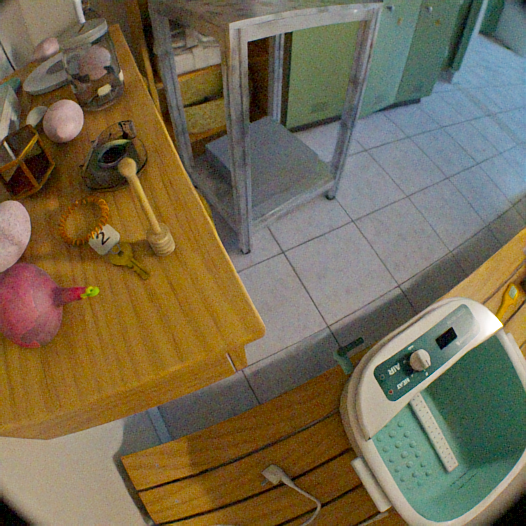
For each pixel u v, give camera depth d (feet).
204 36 3.399
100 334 0.809
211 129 4.709
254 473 1.606
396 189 4.651
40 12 2.557
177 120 3.476
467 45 5.325
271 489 1.562
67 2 2.679
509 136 5.697
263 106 4.805
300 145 3.915
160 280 0.896
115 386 0.739
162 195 1.049
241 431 1.748
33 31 2.725
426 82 5.159
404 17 3.518
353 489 1.541
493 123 5.887
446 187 4.717
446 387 1.745
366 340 3.521
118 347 0.794
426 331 1.444
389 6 3.173
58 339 0.793
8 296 0.613
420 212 4.446
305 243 4.164
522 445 1.135
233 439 1.720
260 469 1.620
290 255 4.077
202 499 1.502
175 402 3.164
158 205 1.028
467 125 5.698
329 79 4.271
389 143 5.187
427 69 4.841
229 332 0.824
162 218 1.002
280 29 1.826
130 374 0.758
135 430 2.353
